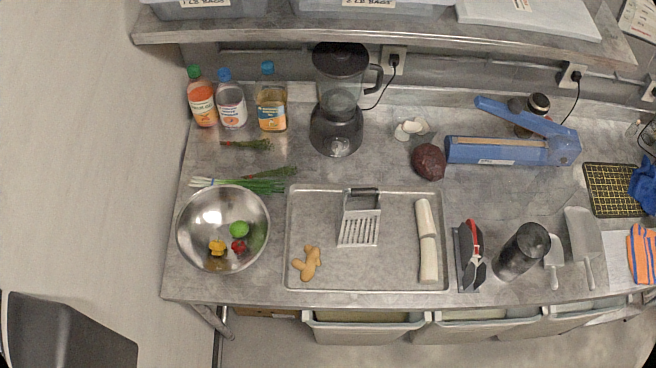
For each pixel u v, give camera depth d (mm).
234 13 982
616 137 1495
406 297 1217
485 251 1281
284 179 1394
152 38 973
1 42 493
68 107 746
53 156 703
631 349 1903
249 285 1230
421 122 1480
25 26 560
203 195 1267
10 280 549
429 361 1964
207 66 1441
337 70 1125
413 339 1853
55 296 693
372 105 1537
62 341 515
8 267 548
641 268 1209
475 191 1379
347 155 1419
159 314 1249
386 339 1718
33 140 633
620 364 1869
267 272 1249
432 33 956
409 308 1203
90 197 851
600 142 1481
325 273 1246
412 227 1315
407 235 1303
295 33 966
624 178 1403
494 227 1319
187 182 1386
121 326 979
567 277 1235
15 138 577
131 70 1027
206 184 1357
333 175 1402
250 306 1225
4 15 478
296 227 1313
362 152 1444
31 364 484
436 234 1273
